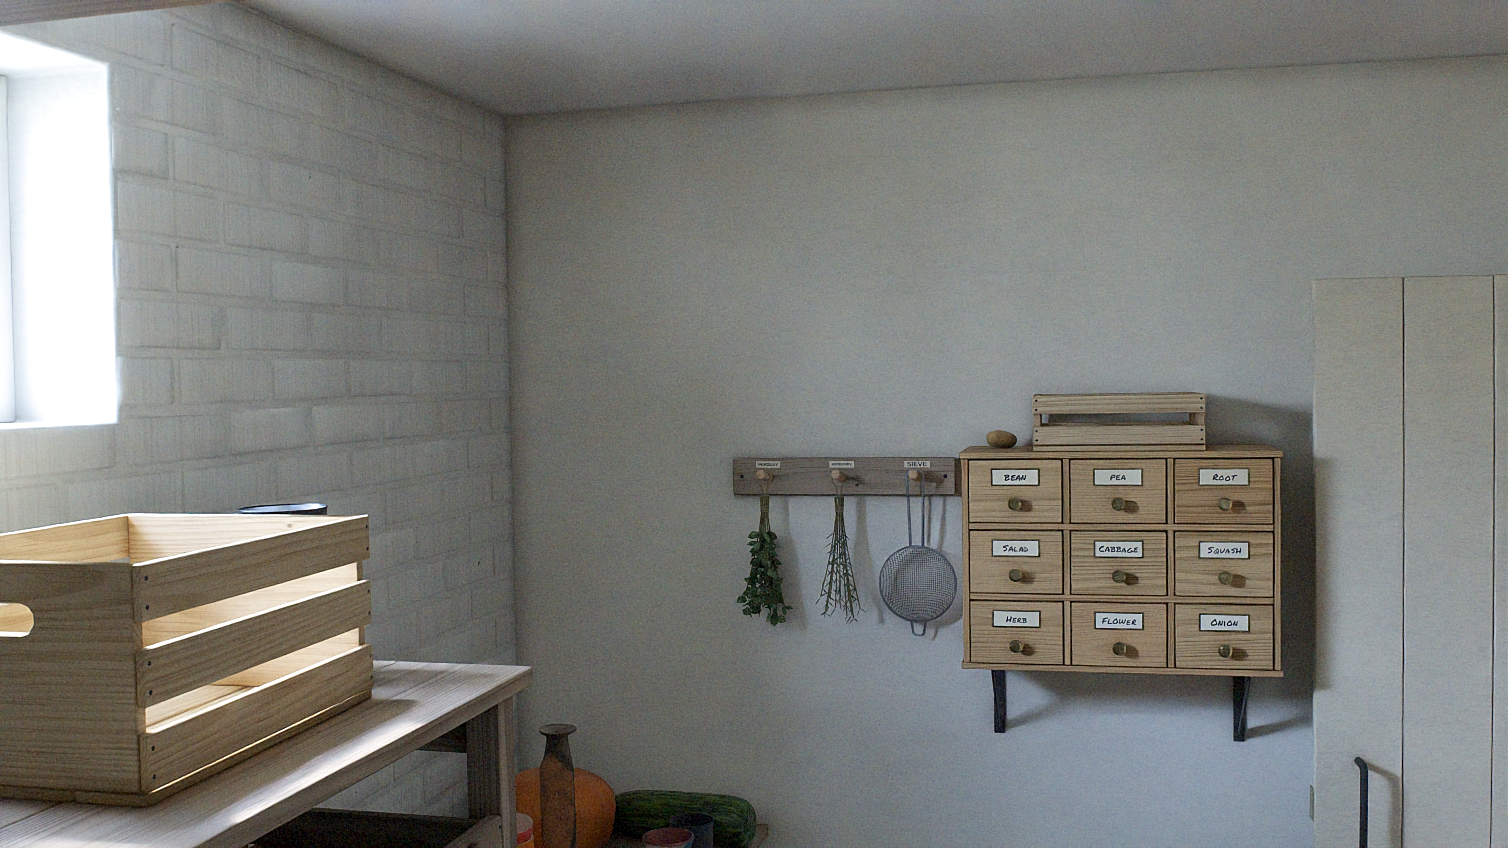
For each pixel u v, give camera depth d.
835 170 2.798
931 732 2.794
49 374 1.789
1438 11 2.185
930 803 2.799
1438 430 2.435
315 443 2.222
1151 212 2.658
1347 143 2.570
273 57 2.115
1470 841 2.448
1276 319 2.612
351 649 1.486
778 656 2.862
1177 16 2.208
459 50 2.359
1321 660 2.485
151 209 1.830
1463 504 2.431
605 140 2.910
